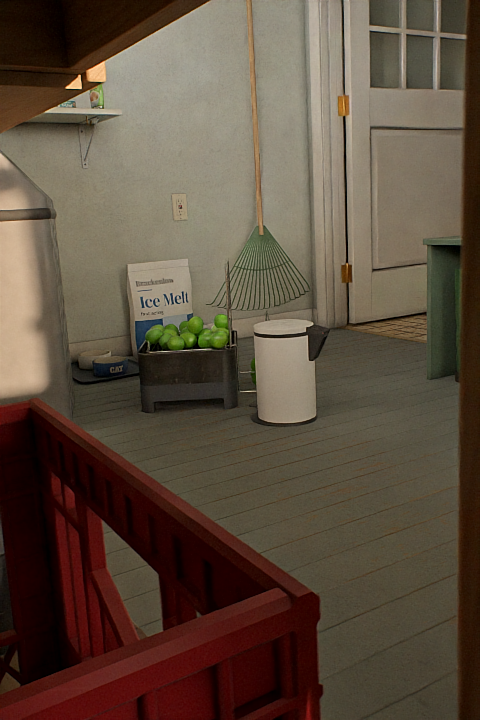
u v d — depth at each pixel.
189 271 3.173
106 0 0.505
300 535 1.312
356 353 2.870
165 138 3.018
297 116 3.344
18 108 0.707
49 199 2.042
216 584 0.290
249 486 1.555
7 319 1.949
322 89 3.251
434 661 0.939
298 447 1.789
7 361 1.971
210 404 2.232
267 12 3.179
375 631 1.009
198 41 3.030
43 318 1.968
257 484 1.564
